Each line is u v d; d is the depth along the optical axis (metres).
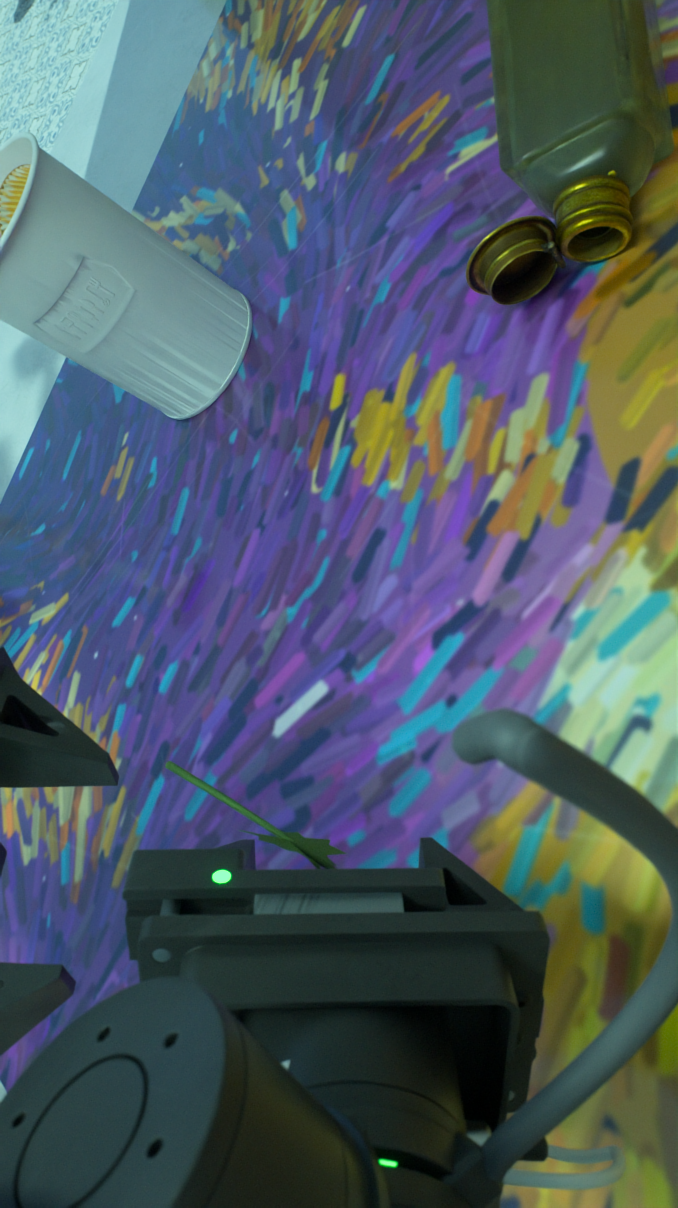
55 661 0.685
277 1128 0.145
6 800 0.671
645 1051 0.325
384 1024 0.217
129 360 0.605
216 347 0.624
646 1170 0.313
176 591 0.607
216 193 0.742
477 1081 0.258
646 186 0.445
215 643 0.562
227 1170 0.133
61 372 0.838
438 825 0.412
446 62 0.587
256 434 0.601
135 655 0.616
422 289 0.534
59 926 0.580
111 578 0.668
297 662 0.507
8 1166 0.151
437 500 0.474
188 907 0.254
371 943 0.235
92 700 0.635
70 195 0.544
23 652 0.723
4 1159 0.153
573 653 0.393
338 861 0.445
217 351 0.626
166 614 0.607
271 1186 0.139
